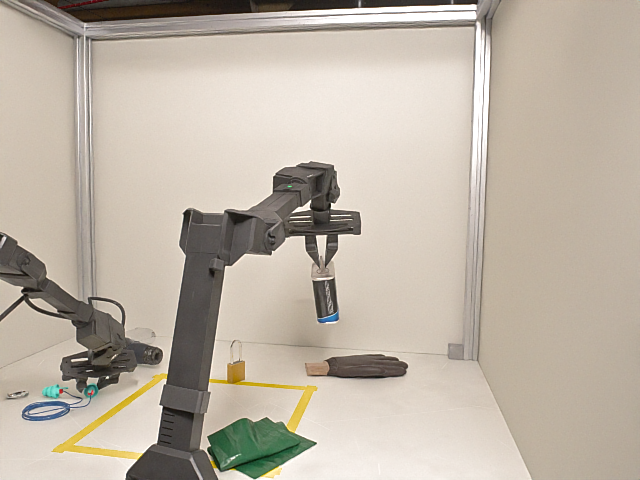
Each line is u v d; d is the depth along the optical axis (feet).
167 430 1.685
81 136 5.003
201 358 1.697
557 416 2.244
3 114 4.061
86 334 2.903
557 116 2.386
